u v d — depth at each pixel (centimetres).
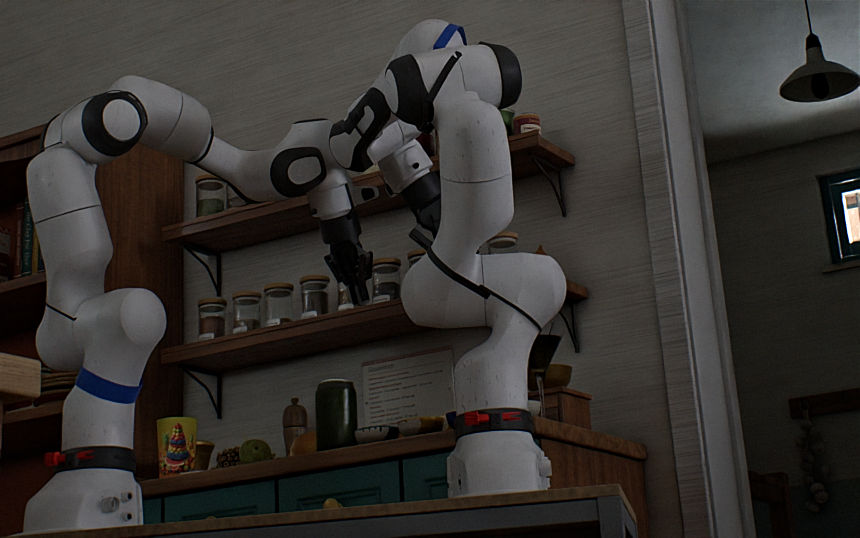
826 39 561.6
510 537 243.6
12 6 429.1
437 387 321.3
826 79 493.6
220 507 287.8
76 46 410.6
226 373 351.7
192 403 354.2
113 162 355.2
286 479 282.0
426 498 266.2
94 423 239.9
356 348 335.3
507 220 236.5
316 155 282.3
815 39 498.0
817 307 639.9
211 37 385.9
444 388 320.4
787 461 627.2
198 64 385.4
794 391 634.3
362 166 273.7
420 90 235.7
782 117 634.2
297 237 352.9
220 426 348.0
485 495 212.3
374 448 272.5
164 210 366.7
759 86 600.5
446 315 237.8
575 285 305.8
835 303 636.5
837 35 558.8
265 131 367.4
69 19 415.3
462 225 234.9
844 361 627.4
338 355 337.2
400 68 237.1
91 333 243.5
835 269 638.3
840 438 619.0
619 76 321.7
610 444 280.3
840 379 626.1
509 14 340.9
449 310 237.4
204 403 352.4
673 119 316.5
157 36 395.9
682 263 301.7
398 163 283.0
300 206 334.4
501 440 224.6
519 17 339.3
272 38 375.2
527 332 236.3
